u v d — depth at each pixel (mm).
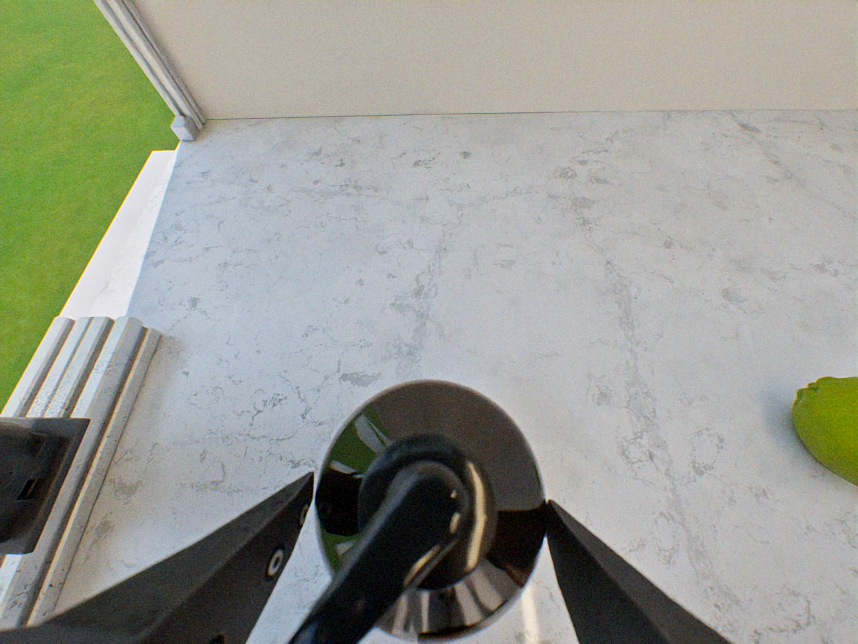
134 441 220
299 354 245
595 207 302
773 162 323
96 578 186
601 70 327
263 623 176
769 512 192
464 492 50
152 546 193
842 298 254
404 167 333
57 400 203
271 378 237
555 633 171
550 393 227
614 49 311
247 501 202
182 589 56
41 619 173
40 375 212
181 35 303
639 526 191
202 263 285
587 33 300
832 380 190
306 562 187
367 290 268
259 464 211
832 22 288
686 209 298
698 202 302
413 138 353
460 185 319
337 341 249
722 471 202
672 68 325
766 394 223
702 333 244
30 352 1262
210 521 198
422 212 305
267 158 344
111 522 199
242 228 302
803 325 244
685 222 291
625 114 362
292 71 331
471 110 366
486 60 321
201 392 234
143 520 199
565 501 198
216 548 66
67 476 187
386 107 364
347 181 326
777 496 196
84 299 275
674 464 205
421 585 56
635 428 215
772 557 182
